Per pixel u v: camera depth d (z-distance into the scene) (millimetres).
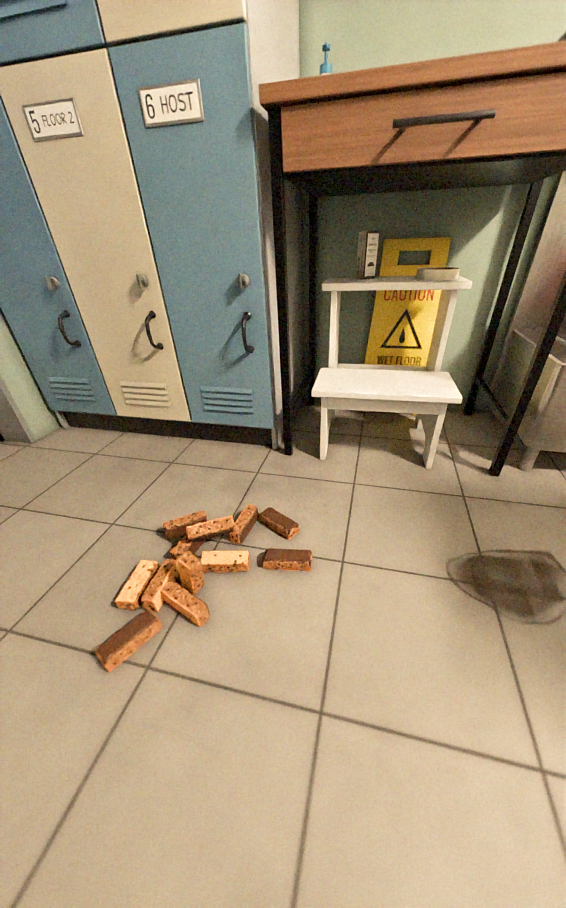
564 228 977
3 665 582
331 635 609
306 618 637
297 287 1185
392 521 849
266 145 765
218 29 622
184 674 561
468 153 621
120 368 1099
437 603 655
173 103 693
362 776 448
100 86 707
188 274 882
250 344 951
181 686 546
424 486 964
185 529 818
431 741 476
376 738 481
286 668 564
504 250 1060
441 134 616
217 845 400
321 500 926
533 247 1040
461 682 538
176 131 720
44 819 423
